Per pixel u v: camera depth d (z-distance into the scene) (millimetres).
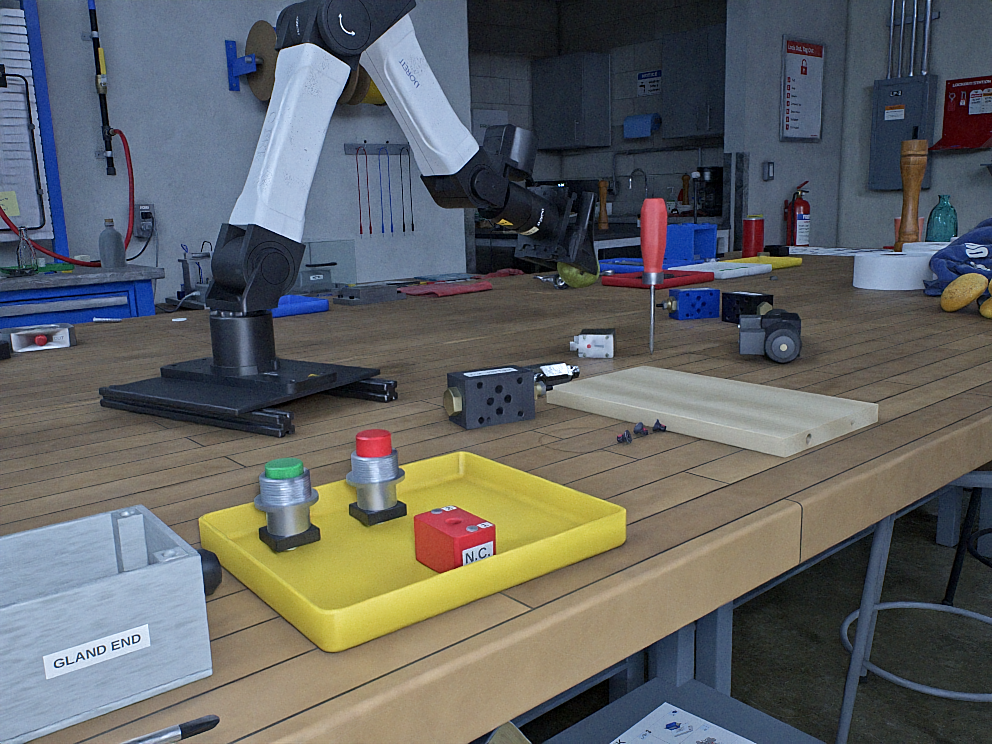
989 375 939
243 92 3345
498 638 414
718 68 5956
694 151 6602
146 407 873
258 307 861
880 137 5902
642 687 1601
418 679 383
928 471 704
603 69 7041
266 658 403
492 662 409
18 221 2756
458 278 3553
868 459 666
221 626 434
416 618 427
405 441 752
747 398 802
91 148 3022
